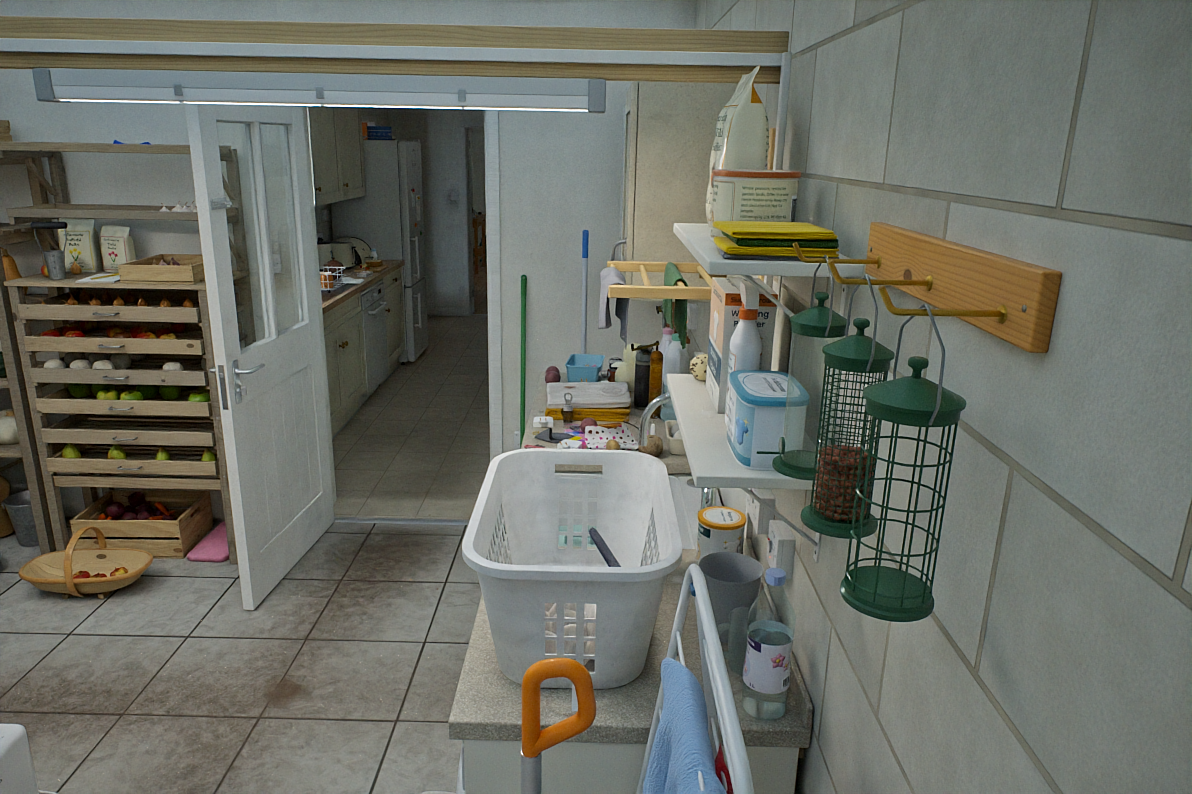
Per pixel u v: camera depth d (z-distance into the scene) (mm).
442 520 4229
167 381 3492
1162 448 562
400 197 6736
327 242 6046
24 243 3798
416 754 2621
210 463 3597
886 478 842
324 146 5689
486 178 3740
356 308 5602
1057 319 694
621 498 1929
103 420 3832
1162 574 560
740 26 2332
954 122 905
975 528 834
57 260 3426
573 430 2871
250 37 1731
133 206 3655
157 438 3566
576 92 1751
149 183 3715
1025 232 749
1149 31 585
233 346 3126
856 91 1256
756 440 1313
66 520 4162
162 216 3383
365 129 8109
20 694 2863
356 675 2997
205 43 1720
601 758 1446
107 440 3571
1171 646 549
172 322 3760
